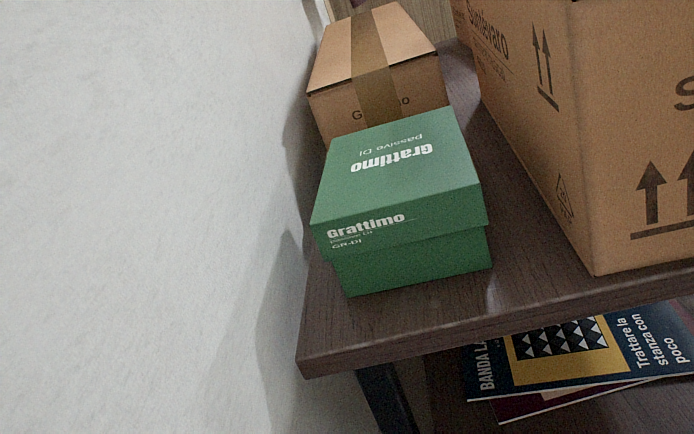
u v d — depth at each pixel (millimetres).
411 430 458
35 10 235
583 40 267
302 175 661
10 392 170
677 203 313
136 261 258
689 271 327
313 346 379
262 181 493
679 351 571
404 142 455
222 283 348
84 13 273
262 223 461
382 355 368
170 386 258
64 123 233
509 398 594
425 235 374
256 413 344
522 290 359
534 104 391
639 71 274
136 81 308
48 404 184
